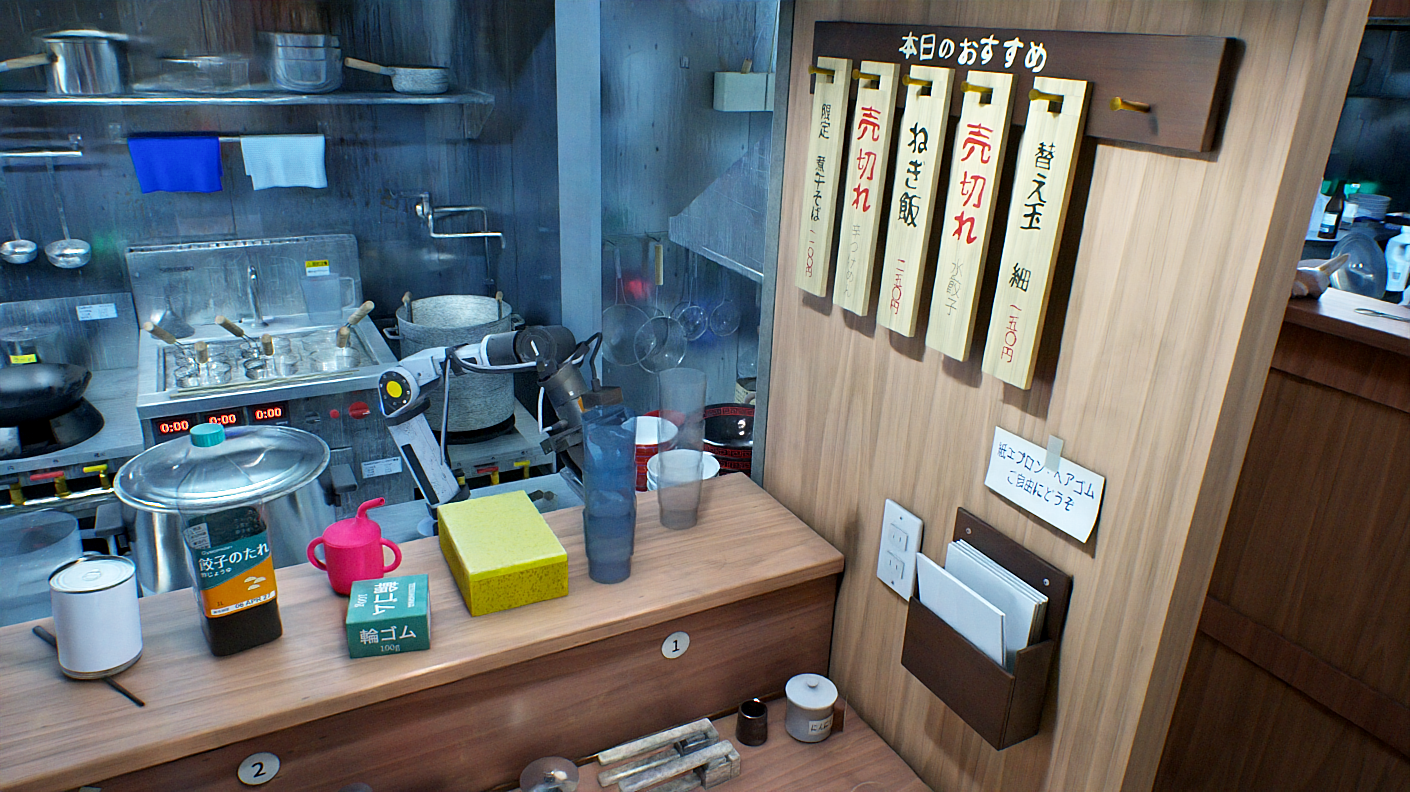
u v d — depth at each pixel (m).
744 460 1.657
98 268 2.882
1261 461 1.791
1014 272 0.954
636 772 1.246
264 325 2.961
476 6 3.134
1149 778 0.987
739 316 3.279
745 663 1.352
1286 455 1.747
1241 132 0.762
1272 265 0.767
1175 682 0.939
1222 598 1.907
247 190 3.001
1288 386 1.725
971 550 1.096
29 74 2.640
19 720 0.983
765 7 2.765
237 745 1.019
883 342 1.211
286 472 1.470
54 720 0.985
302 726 1.049
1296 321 1.644
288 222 3.091
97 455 2.443
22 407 2.348
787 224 1.368
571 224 2.786
